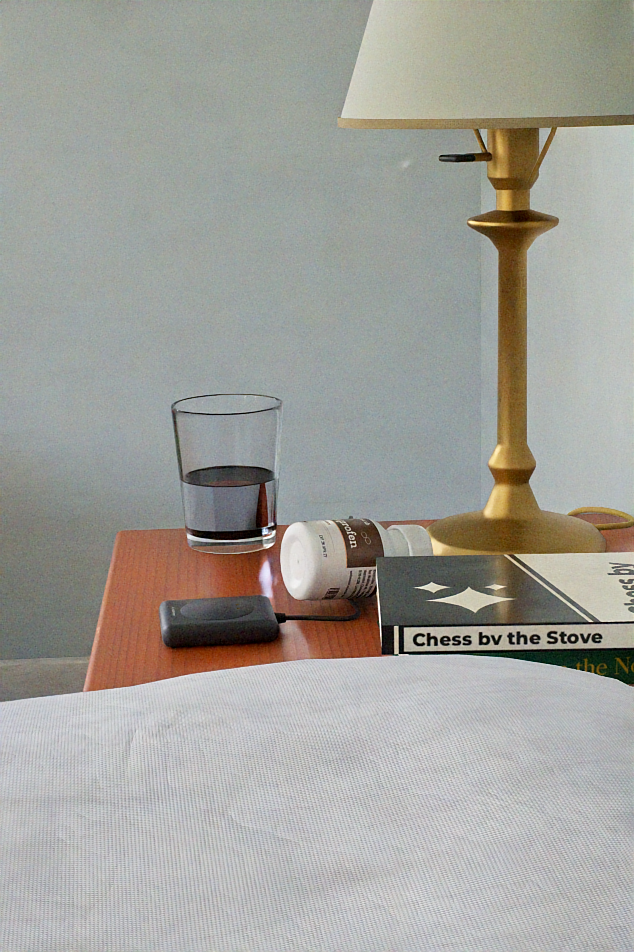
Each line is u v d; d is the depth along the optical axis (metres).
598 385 1.571
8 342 2.240
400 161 2.219
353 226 2.233
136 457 2.283
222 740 0.615
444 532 1.171
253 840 0.549
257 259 2.235
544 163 1.793
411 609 0.939
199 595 1.105
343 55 2.185
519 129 1.109
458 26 1.028
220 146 2.201
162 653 0.995
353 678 0.676
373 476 2.308
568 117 1.014
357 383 2.279
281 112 2.196
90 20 2.158
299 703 0.650
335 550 1.051
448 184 2.229
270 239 2.231
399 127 1.043
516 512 1.163
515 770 0.572
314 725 0.626
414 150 2.217
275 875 0.528
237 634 1.002
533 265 1.876
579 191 1.625
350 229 2.234
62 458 2.278
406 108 1.043
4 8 2.149
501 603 0.946
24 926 0.503
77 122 2.184
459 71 1.026
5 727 0.651
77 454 2.278
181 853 0.544
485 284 2.220
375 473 2.307
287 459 2.296
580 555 1.037
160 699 0.668
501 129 1.111
